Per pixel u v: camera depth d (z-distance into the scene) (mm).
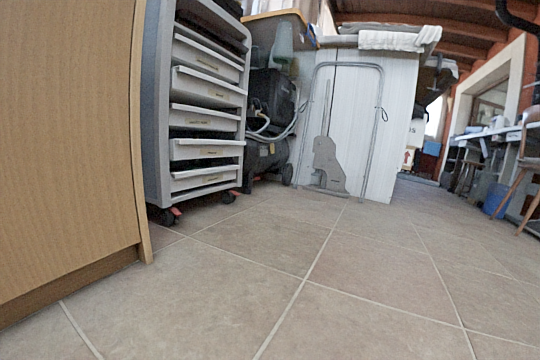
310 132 1136
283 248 489
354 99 964
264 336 256
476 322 267
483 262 483
